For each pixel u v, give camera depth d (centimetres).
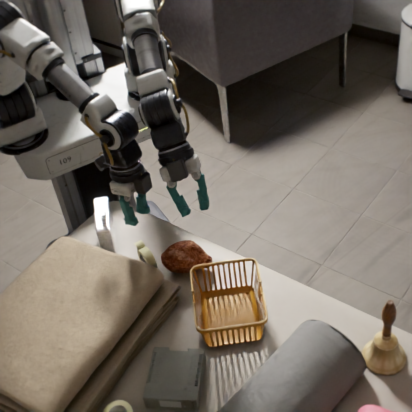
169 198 274.5
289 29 277.7
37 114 164.8
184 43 286.0
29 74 176.3
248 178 278.7
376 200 262.0
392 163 277.1
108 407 124.3
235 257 151.6
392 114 301.3
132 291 135.2
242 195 271.4
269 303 140.8
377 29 342.8
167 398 122.7
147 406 125.3
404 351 128.5
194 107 319.8
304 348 122.1
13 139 164.2
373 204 260.6
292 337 126.6
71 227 214.8
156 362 128.6
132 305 133.1
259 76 334.1
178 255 144.3
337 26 292.7
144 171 137.1
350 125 298.3
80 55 180.5
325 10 283.1
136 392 128.3
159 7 141.1
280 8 268.8
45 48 129.5
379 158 280.1
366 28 346.3
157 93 125.7
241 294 142.9
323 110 308.4
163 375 126.3
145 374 131.1
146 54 130.5
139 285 136.1
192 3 263.6
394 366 125.7
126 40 161.7
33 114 160.2
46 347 126.5
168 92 125.6
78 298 134.7
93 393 123.7
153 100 124.8
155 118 125.0
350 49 344.5
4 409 123.6
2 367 124.0
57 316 131.8
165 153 126.5
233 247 250.9
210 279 141.6
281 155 287.6
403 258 239.2
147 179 136.1
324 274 237.3
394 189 265.6
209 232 257.9
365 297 228.2
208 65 276.1
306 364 119.5
